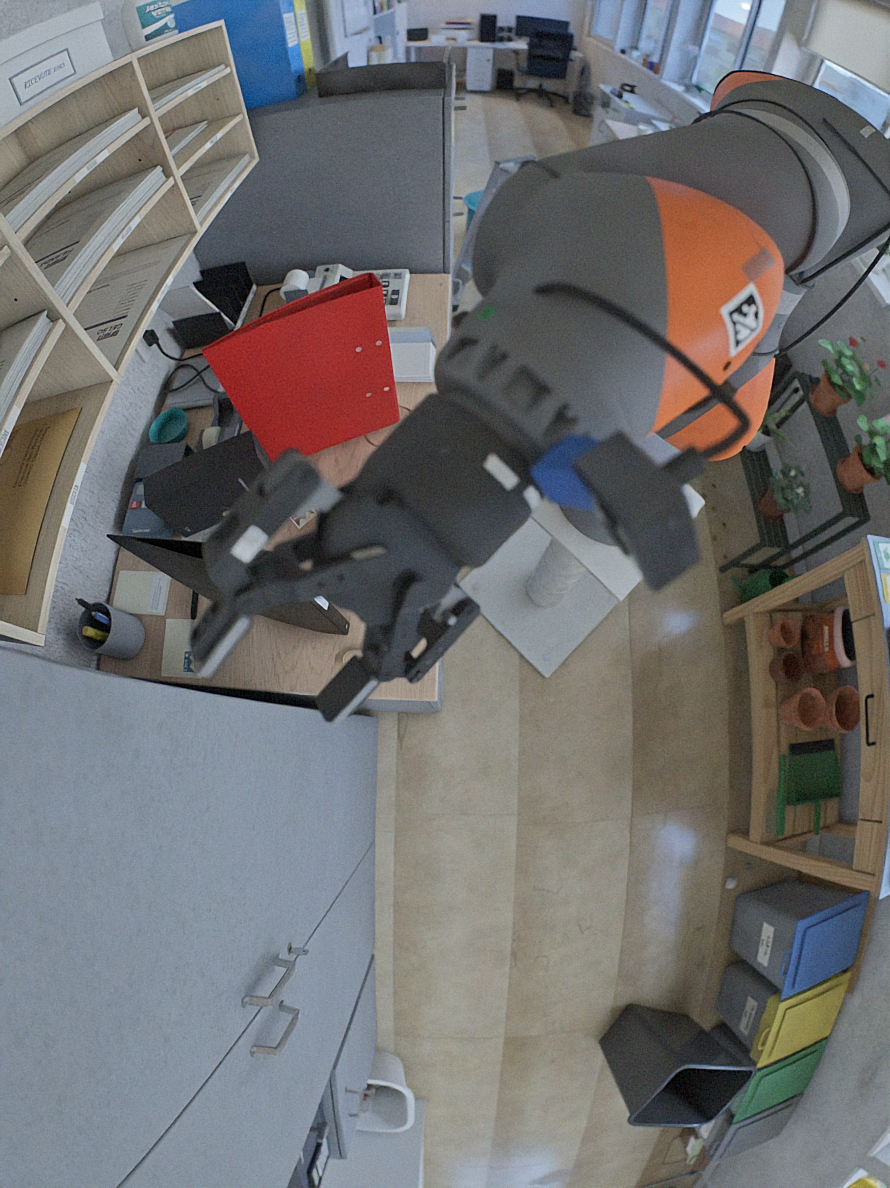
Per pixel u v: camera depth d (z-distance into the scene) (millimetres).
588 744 1490
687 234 145
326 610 586
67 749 200
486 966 1273
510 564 1647
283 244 856
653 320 159
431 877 1370
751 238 148
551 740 1496
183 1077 198
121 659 705
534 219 173
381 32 2148
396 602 224
